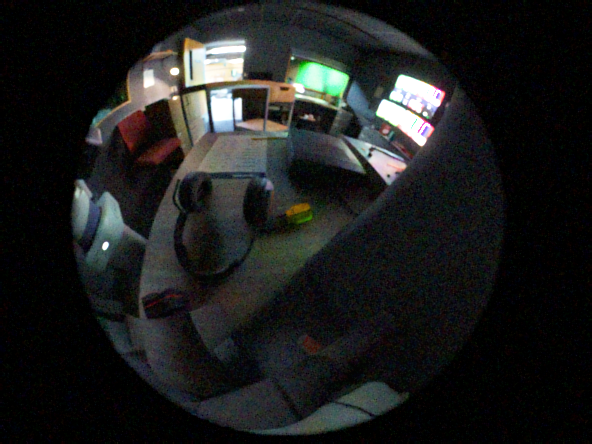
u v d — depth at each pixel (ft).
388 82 3.615
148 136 2.332
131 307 1.256
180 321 0.386
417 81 1.934
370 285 0.264
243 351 0.371
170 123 2.822
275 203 0.909
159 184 3.578
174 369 0.191
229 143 1.296
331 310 0.493
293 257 0.717
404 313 0.166
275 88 2.435
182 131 3.641
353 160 1.083
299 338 0.468
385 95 4.356
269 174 1.076
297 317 0.536
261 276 0.626
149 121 2.256
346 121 7.905
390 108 4.382
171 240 0.606
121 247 0.596
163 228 0.628
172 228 0.647
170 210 0.709
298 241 0.779
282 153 1.318
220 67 15.111
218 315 0.426
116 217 0.525
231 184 0.939
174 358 0.241
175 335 0.330
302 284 0.639
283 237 0.776
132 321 1.038
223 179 0.955
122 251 0.605
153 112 2.084
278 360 0.390
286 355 0.411
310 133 1.268
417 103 2.721
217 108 10.704
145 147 2.702
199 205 0.665
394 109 4.170
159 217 0.658
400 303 0.180
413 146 4.081
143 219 2.698
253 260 0.666
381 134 4.909
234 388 0.172
